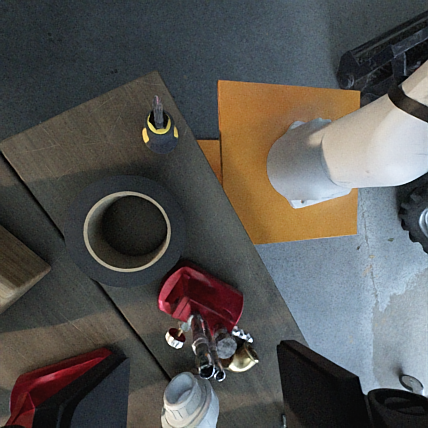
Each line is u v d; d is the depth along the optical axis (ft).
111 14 2.999
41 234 0.762
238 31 3.413
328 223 1.605
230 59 3.425
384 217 4.422
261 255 3.867
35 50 2.841
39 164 0.742
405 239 4.606
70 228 0.641
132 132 0.799
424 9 4.174
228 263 0.933
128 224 0.825
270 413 1.056
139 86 0.790
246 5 3.404
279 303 1.010
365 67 3.272
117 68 3.077
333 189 1.185
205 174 0.875
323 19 3.720
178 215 0.709
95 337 0.836
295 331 1.045
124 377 0.239
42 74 2.883
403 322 4.819
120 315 0.856
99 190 0.649
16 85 2.830
